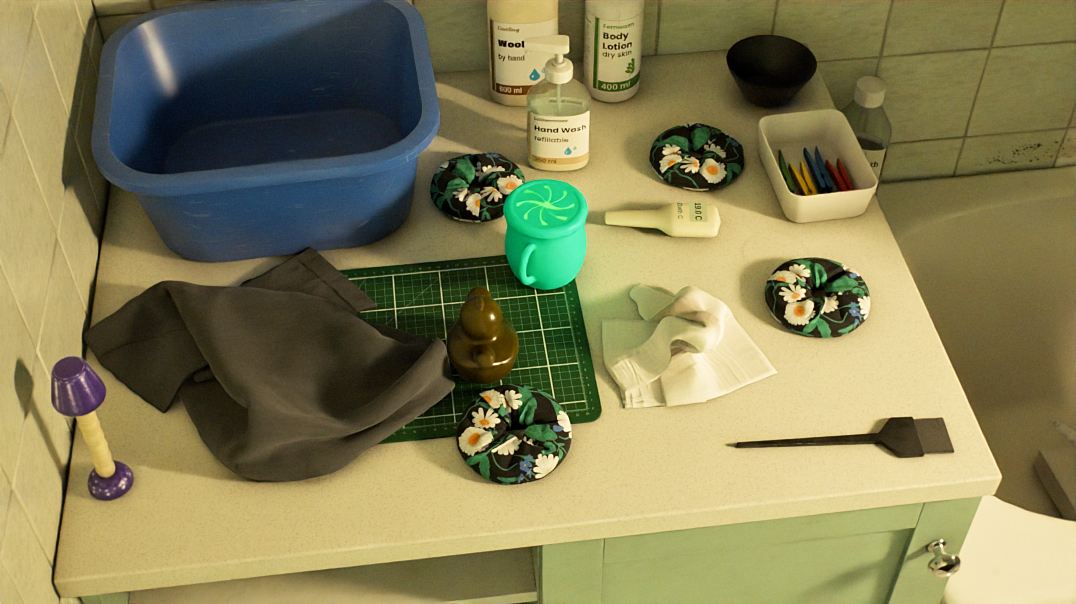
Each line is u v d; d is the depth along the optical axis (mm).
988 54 1783
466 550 1223
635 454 1269
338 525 1215
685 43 1704
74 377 1122
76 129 1427
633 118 1620
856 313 1369
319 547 1199
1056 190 1900
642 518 1222
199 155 1570
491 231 1483
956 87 1815
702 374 1320
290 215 1402
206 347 1314
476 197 1491
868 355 1354
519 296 1409
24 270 1191
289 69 1582
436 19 1630
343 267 1445
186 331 1362
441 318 1387
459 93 1656
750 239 1472
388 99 1598
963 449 1271
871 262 1446
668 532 1270
